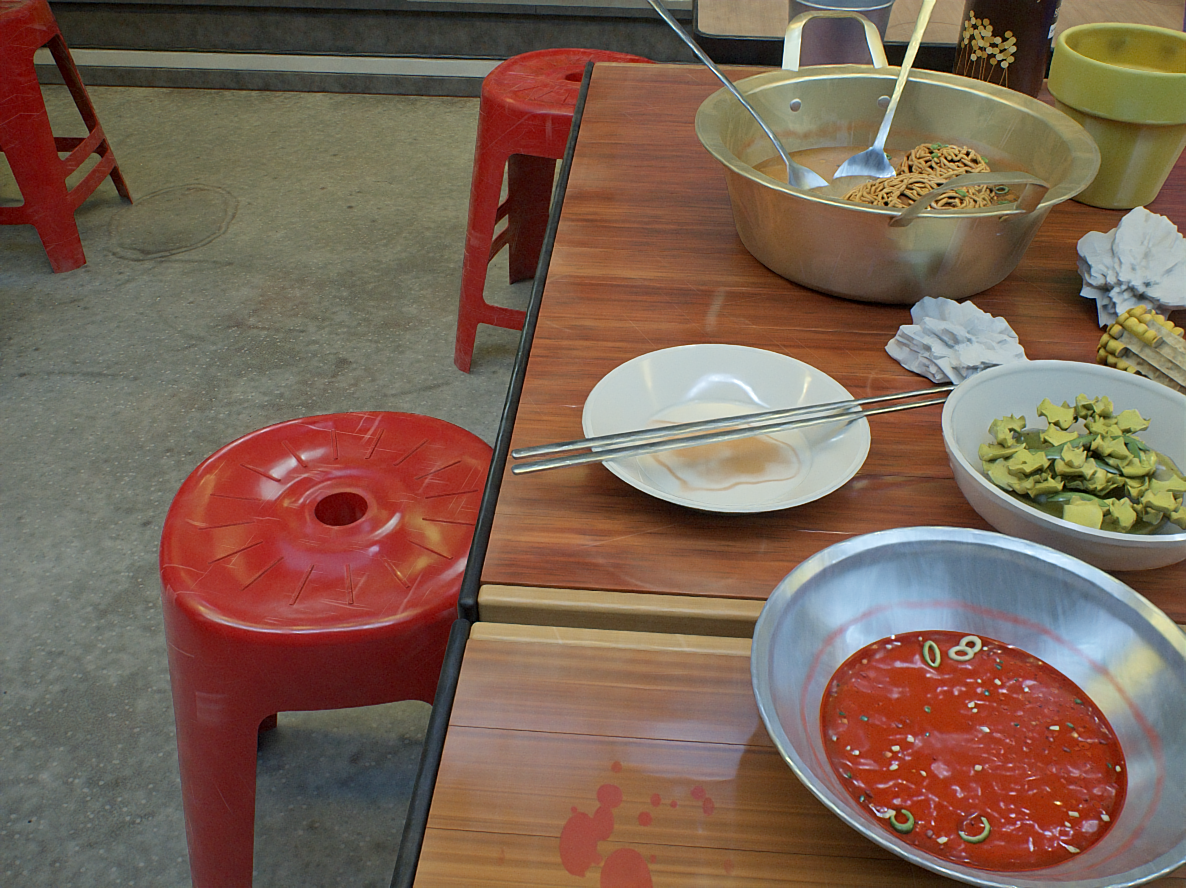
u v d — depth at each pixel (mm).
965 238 605
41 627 1457
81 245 2225
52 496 1667
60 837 1212
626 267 682
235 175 2581
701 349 568
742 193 653
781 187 600
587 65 972
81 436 1785
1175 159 735
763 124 701
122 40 3000
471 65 2942
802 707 393
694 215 739
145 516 1634
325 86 3001
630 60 1841
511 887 356
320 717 1347
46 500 1660
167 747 1309
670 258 691
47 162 2130
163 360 1963
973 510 504
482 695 418
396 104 2943
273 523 922
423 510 940
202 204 2459
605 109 888
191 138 2753
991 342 573
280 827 1226
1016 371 521
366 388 1900
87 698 1365
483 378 1927
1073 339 621
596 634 443
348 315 2089
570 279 669
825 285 644
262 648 831
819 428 534
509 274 2168
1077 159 642
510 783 387
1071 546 438
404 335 2035
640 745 400
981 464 508
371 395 1883
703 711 413
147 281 2185
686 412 554
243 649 835
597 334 620
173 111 2895
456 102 2958
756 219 652
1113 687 403
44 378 1915
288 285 2176
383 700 864
